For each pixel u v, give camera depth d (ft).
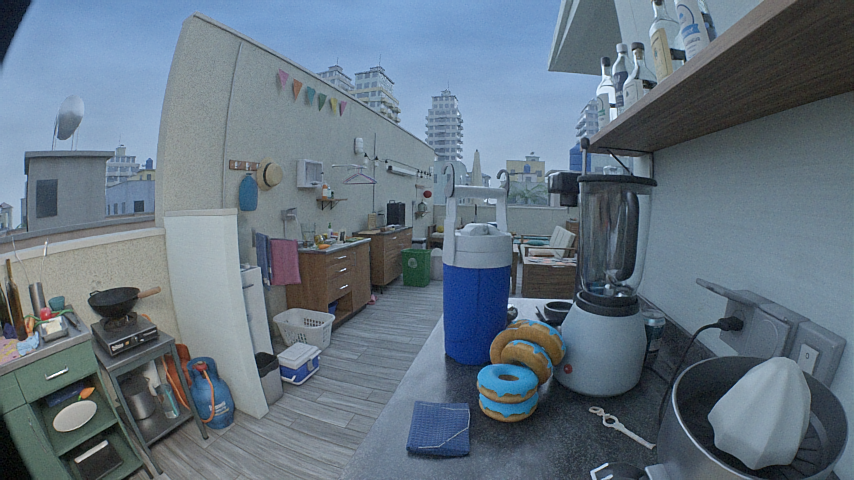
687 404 0.598
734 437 0.354
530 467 1.055
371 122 14.339
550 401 1.546
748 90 0.794
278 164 7.644
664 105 1.293
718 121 1.289
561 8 6.324
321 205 10.752
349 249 9.766
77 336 1.471
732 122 1.226
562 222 25.973
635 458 0.988
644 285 2.809
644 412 1.306
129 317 3.026
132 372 3.252
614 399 1.482
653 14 2.016
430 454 1.155
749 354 0.943
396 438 1.251
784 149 0.864
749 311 1.038
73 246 2.186
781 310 0.842
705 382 0.636
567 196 2.662
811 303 0.674
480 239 1.876
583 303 1.647
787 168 0.861
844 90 0.327
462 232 1.977
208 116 5.296
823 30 0.205
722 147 1.458
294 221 9.214
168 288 4.545
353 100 12.314
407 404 1.536
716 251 1.584
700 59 0.779
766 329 0.850
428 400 1.585
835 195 0.532
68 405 1.248
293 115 8.563
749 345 0.959
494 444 1.224
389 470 1.036
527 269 12.186
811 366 0.526
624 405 1.407
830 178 0.555
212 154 5.645
